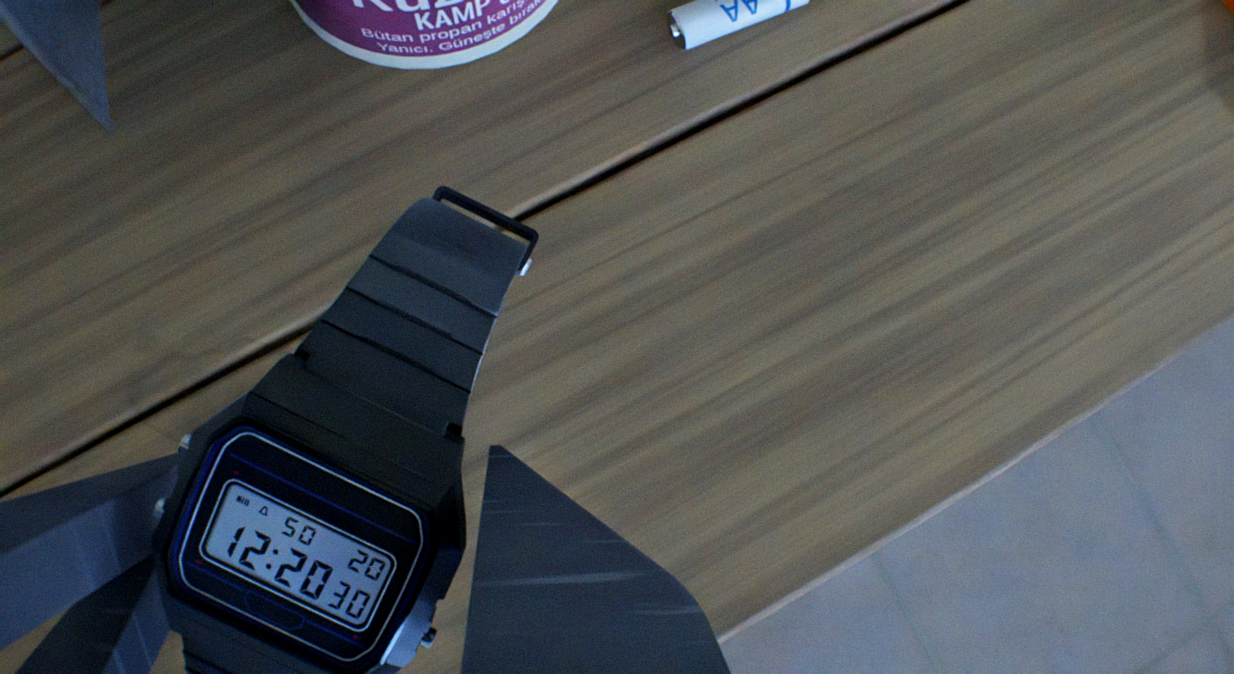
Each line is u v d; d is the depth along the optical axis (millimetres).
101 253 334
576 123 351
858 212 347
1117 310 343
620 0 363
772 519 322
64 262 333
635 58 358
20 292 330
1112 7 371
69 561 107
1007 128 357
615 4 362
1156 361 339
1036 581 1188
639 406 329
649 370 332
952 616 1176
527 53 357
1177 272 347
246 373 327
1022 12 369
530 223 342
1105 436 1233
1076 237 348
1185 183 355
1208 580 1194
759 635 1164
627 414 328
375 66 354
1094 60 365
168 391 325
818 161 351
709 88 356
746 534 321
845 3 366
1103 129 359
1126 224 350
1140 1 373
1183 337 341
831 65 368
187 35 354
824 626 1169
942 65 362
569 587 90
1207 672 1168
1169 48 368
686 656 75
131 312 330
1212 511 1215
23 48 356
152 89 349
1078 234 349
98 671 114
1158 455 1229
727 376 332
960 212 349
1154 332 341
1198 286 346
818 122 354
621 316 336
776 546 320
